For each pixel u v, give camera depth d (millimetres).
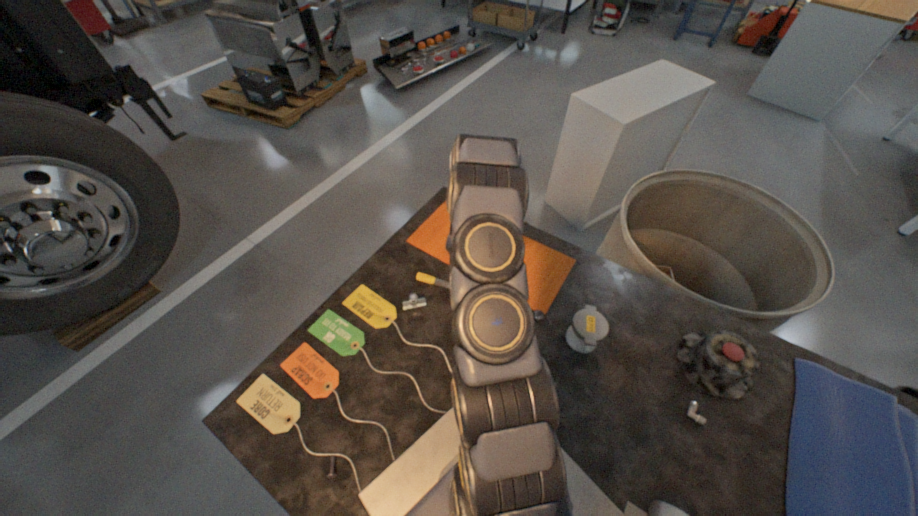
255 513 1324
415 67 3344
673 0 4991
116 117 3144
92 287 1657
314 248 2146
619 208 2329
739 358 601
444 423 587
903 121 2669
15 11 1482
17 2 1476
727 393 623
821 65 2796
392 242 862
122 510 1330
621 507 526
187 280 2006
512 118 3047
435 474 542
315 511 527
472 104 3202
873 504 516
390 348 690
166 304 1907
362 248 2142
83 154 1417
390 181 2534
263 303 1905
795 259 1068
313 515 524
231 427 602
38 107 1281
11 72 1577
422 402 626
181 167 2668
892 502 517
